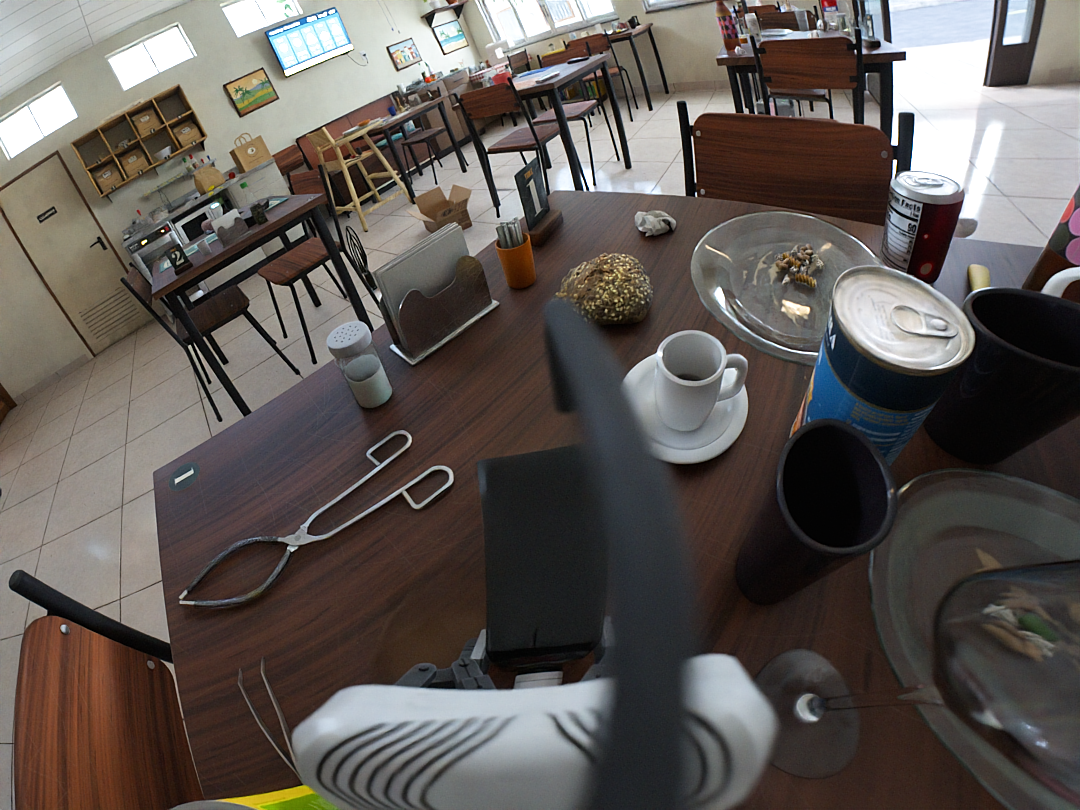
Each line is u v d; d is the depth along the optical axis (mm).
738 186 321
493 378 332
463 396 335
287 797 72
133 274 1855
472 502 239
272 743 131
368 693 51
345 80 4178
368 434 358
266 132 4063
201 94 3805
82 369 3821
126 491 1658
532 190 470
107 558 1291
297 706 158
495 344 369
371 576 228
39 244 3651
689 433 160
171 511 383
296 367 1967
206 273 1555
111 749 146
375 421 369
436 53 4420
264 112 4014
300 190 2059
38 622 219
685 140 402
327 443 375
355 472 324
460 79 4045
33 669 173
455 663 116
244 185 1540
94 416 2612
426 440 315
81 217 3723
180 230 3510
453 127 4170
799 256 139
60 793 81
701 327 213
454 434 303
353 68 4174
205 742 145
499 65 3855
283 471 368
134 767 139
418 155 4167
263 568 273
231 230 1562
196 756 135
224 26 3713
